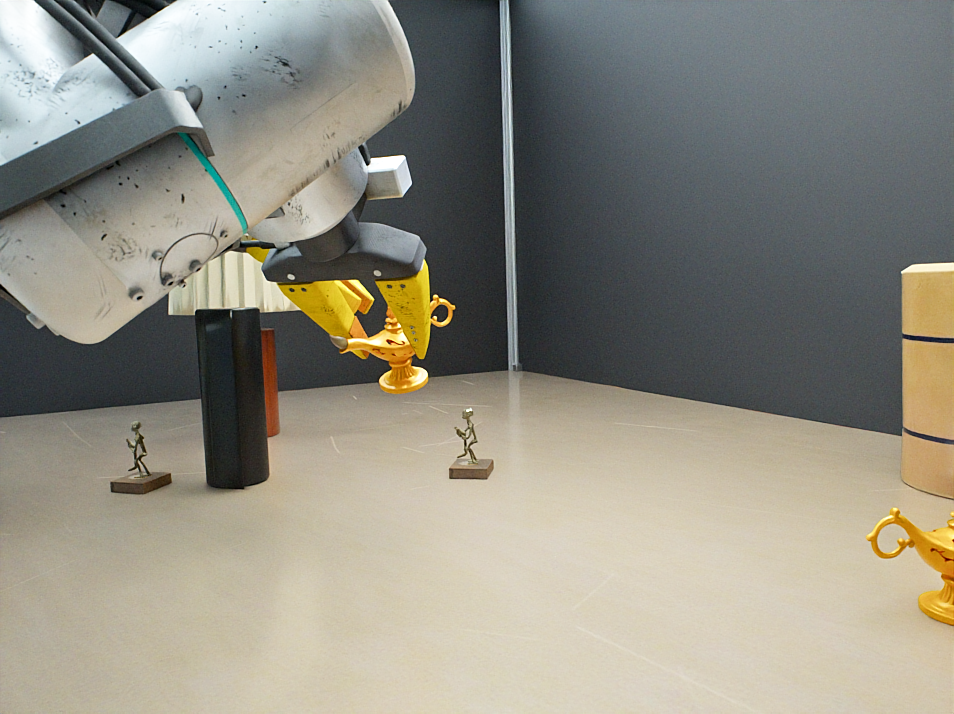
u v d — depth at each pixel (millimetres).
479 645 435
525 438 1016
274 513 705
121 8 339
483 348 1798
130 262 303
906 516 644
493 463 849
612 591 505
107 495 786
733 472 807
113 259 297
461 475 811
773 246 1121
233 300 991
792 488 739
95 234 289
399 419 1191
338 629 460
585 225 1542
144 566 577
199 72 301
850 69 990
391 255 529
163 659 429
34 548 626
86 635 462
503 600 496
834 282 1033
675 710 363
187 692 393
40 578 558
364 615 479
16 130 285
